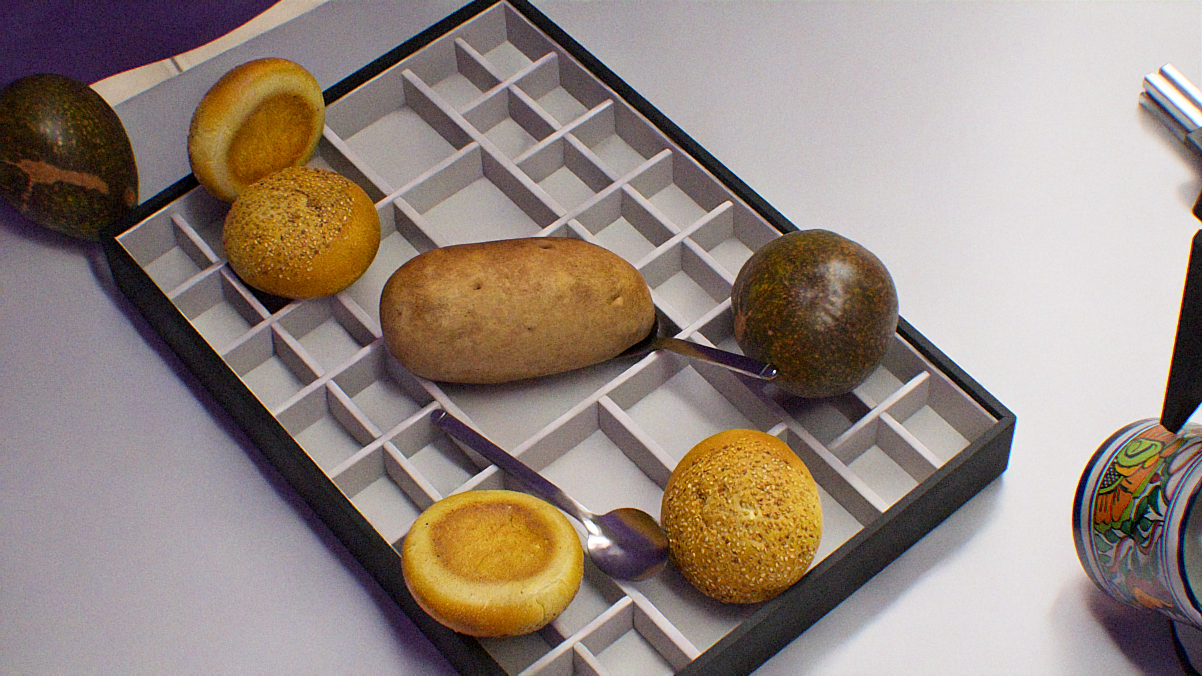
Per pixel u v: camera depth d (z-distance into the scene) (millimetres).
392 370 1032
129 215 1064
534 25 1137
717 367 1010
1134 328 1048
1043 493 993
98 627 973
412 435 1000
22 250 1112
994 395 1028
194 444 1033
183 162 1143
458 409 997
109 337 1075
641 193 1090
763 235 1056
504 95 1122
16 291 1096
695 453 939
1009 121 1133
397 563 936
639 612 934
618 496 991
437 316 973
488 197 1103
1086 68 1155
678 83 1160
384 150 1126
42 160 1064
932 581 968
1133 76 1150
